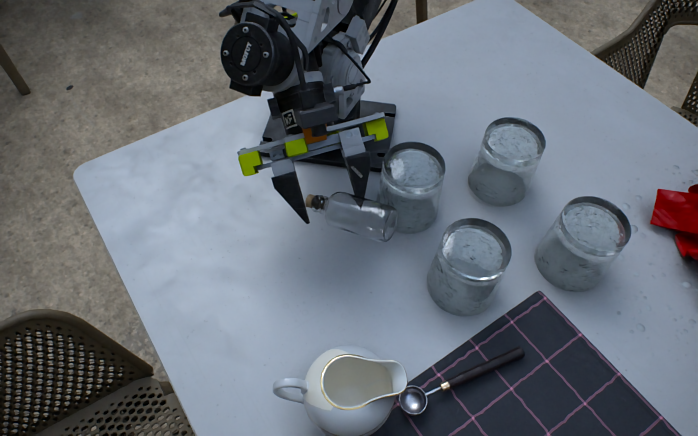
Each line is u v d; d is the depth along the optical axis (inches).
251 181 27.48
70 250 58.29
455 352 22.27
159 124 69.81
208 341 22.37
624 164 28.69
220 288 23.83
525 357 22.20
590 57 34.00
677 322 23.31
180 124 29.77
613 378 21.75
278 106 21.81
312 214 26.33
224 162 28.20
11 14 83.12
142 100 72.40
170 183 27.29
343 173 27.92
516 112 30.89
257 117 30.22
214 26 82.40
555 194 27.38
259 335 22.57
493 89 32.02
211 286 23.88
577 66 33.45
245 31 18.55
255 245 25.20
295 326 22.84
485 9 36.86
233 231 25.64
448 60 33.53
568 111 31.03
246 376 21.53
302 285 24.00
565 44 34.74
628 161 28.82
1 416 28.85
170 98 72.74
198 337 22.46
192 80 74.99
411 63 33.29
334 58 23.58
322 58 23.69
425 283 24.19
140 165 27.95
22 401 29.39
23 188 63.16
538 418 20.75
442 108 30.96
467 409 20.90
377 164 27.85
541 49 34.38
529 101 31.46
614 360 22.24
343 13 21.14
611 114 30.95
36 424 30.72
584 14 86.27
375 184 27.53
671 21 43.46
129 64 76.72
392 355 22.17
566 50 34.37
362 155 21.74
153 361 51.21
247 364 21.82
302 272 24.40
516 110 30.99
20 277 56.23
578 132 30.04
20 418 29.58
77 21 82.42
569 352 22.37
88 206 26.33
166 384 34.06
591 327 23.09
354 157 21.72
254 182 27.44
